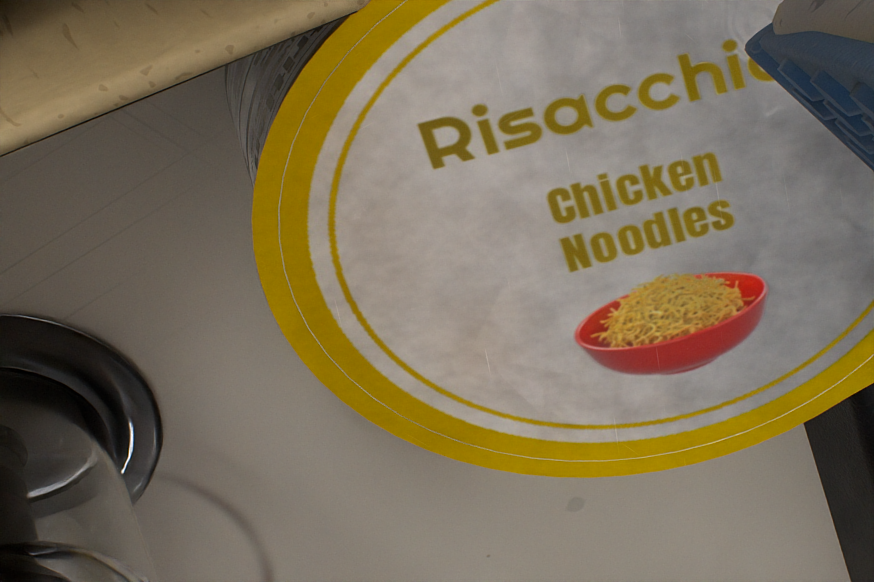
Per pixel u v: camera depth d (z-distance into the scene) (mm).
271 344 338
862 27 76
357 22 209
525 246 226
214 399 340
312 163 215
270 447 347
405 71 213
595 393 238
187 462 344
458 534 366
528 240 226
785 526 386
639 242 230
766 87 226
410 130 216
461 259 225
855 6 79
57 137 312
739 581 389
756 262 236
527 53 216
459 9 212
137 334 330
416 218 221
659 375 239
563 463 241
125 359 332
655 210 229
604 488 370
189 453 343
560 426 238
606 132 223
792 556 390
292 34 194
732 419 245
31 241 318
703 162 228
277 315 222
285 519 354
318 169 215
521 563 372
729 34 222
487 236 224
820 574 394
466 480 361
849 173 234
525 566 373
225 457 345
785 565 390
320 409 346
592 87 220
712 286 236
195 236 326
